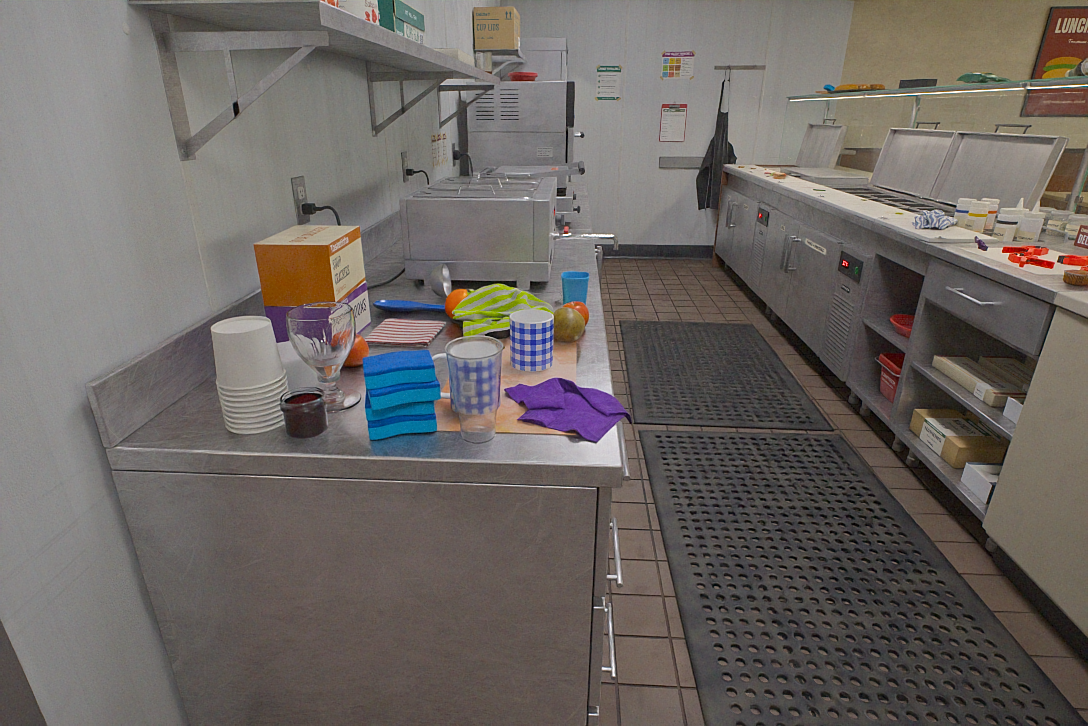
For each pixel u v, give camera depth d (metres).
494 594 0.930
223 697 1.057
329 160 1.696
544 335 1.103
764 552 1.992
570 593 0.920
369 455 0.854
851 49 5.223
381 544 0.907
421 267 1.658
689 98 5.449
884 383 2.716
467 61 2.205
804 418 2.861
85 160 0.851
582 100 5.511
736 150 5.589
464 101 3.708
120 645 0.941
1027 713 1.459
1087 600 1.525
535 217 1.587
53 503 0.812
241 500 0.892
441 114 3.086
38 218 0.779
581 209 2.994
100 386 0.847
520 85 3.387
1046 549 1.660
